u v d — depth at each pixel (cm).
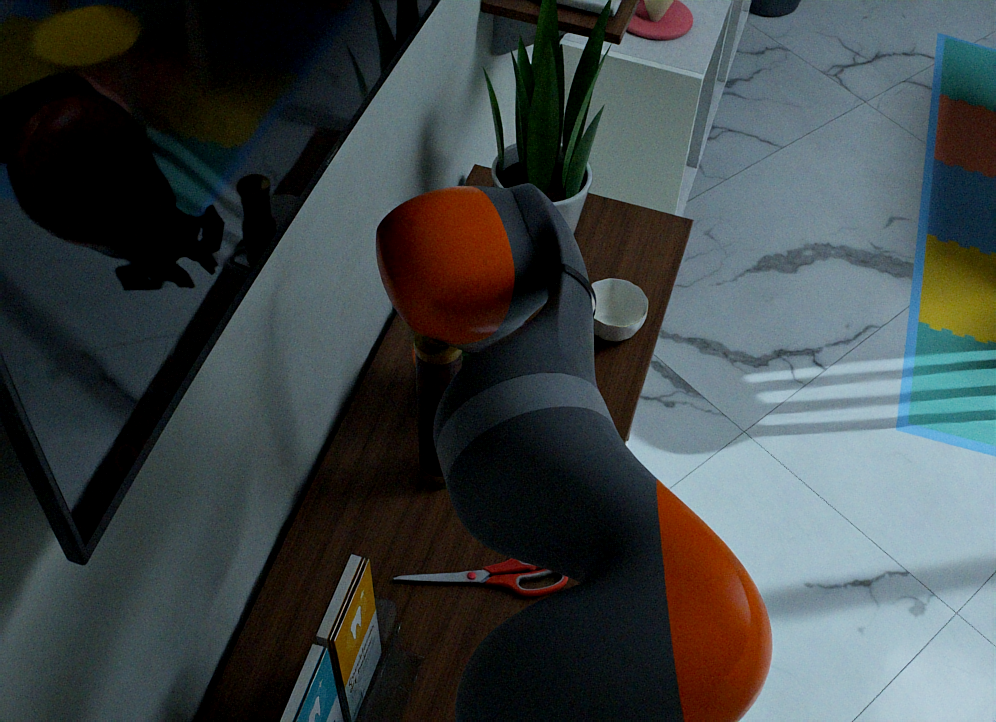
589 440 83.3
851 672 226.8
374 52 115.2
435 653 136.3
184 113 79.3
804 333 281.1
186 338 89.7
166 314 85.1
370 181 144.6
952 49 372.7
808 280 292.8
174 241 83.3
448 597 141.2
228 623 132.1
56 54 61.4
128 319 79.2
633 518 79.5
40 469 71.8
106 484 81.6
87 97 66.1
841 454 260.2
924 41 373.6
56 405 71.9
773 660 225.4
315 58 100.5
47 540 85.7
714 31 244.6
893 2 385.5
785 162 320.4
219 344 111.2
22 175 61.5
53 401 71.4
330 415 153.2
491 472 82.5
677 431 255.7
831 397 270.1
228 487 122.7
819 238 303.4
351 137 133.2
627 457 84.1
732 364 270.7
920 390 275.9
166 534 108.9
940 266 304.7
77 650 94.6
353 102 113.4
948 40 375.8
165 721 118.4
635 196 259.2
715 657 74.4
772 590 235.2
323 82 104.1
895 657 230.7
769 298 286.3
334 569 140.4
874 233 308.8
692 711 73.9
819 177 319.0
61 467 74.3
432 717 131.3
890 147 333.8
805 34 362.7
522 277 96.0
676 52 237.2
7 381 65.4
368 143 139.8
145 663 110.1
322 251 134.0
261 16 87.2
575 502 80.6
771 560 239.6
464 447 83.8
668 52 236.7
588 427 84.4
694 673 73.7
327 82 105.0
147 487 102.3
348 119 113.4
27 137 60.9
